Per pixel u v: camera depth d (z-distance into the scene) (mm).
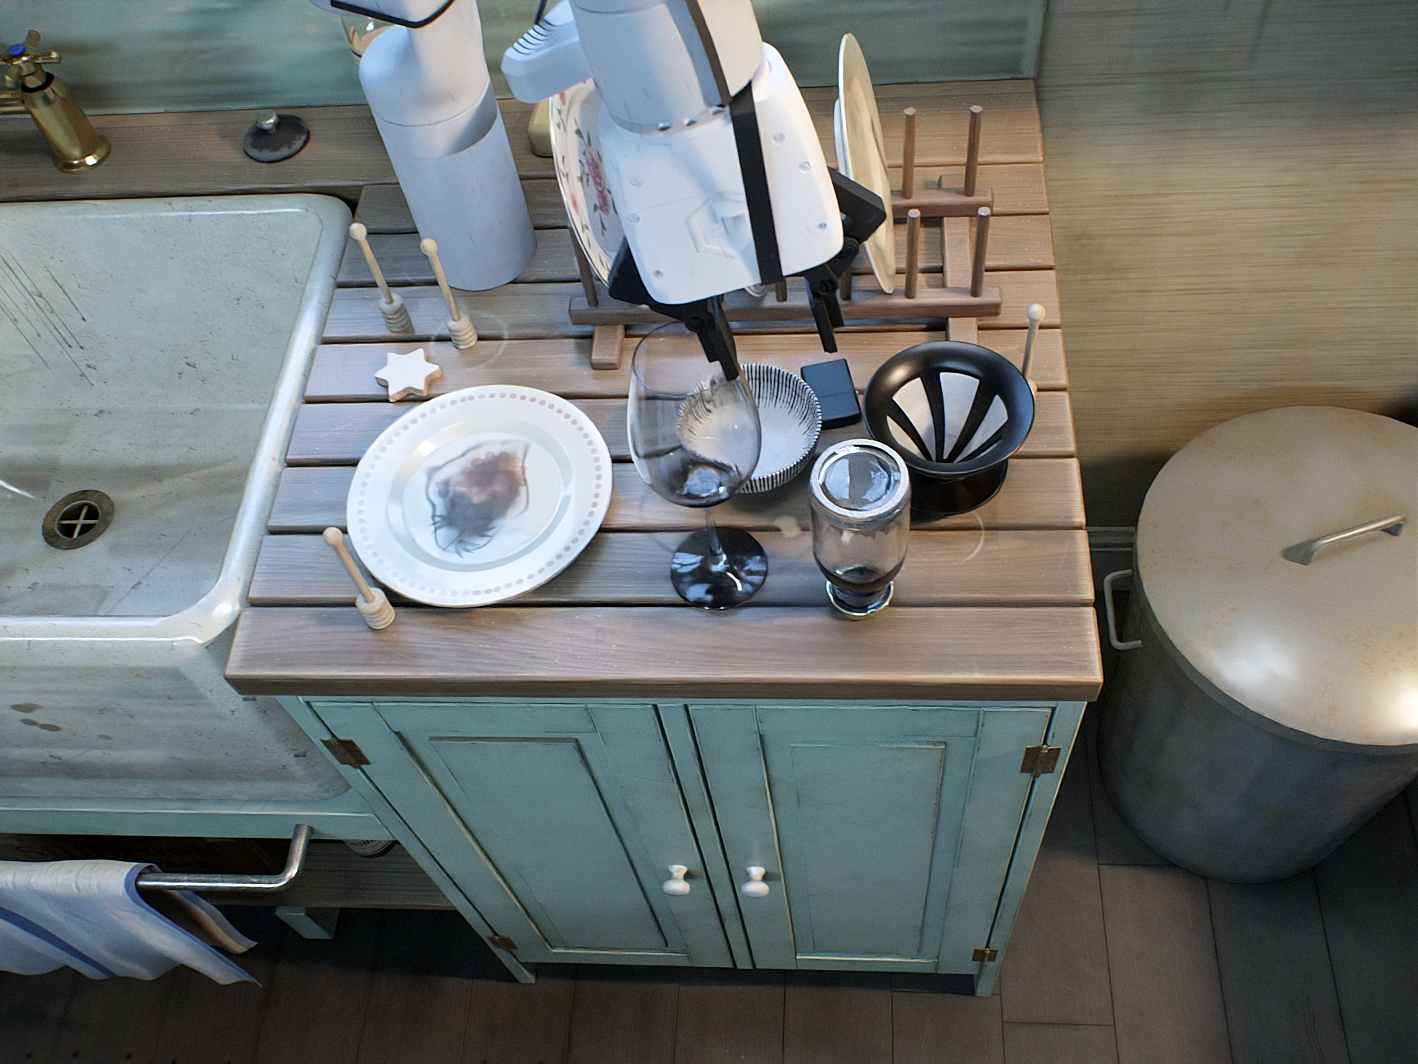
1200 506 1377
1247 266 1389
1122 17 1146
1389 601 1286
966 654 884
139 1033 1708
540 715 997
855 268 1081
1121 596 1925
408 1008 1695
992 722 967
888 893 1322
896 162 1144
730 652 901
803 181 607
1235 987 1621
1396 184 1286
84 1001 1737
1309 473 1376
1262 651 1283
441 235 1054
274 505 1002
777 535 948
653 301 677
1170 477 1409
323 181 1196
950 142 1151
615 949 1559
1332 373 1525
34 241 1234
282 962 1742
